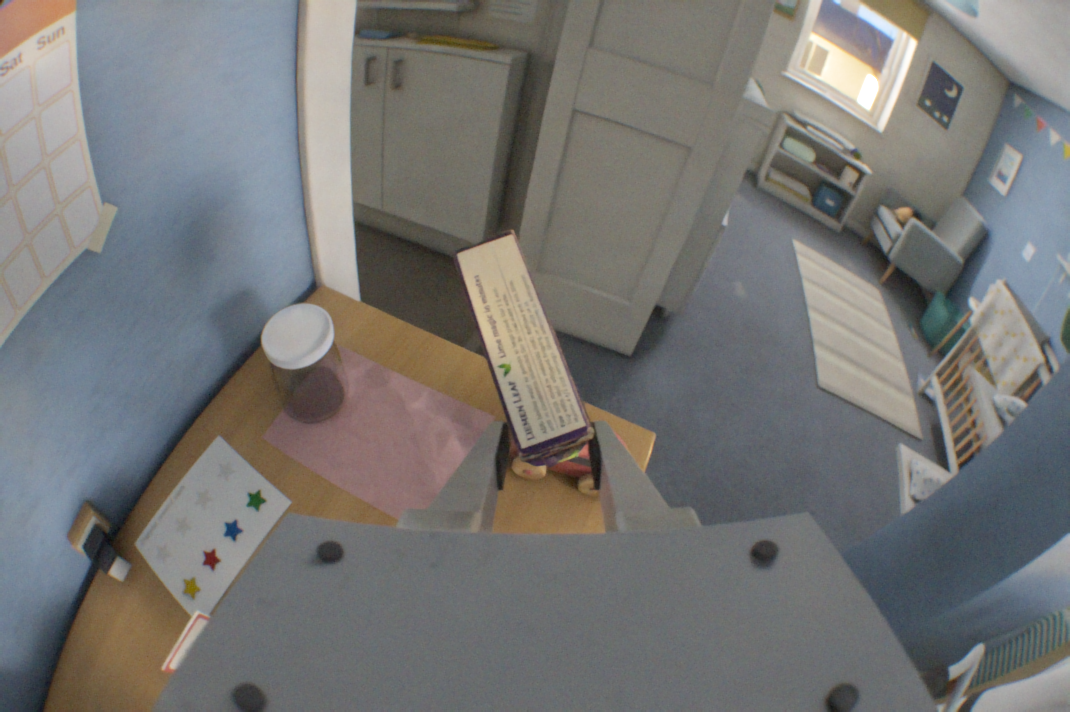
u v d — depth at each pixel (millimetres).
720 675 55
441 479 368
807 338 1891
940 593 556
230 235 329
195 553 268
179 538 270
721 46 796
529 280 175
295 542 88
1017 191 1423
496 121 1173
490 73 1069
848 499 1348
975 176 1991
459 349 459
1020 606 390
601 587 80
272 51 258
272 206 367
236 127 273
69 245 156
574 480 390
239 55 228
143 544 251
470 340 1508
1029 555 329
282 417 371
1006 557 397
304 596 72
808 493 1343
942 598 540
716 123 940
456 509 122
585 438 160
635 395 1487
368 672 57
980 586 437
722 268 2091
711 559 84
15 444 129
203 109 228
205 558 268
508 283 175
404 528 97
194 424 341
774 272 2197
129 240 216
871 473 1443
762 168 2967
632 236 1264
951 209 2204
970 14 648
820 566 75
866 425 1609
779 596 70
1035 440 423
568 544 93
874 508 1335
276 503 319
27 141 81
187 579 251
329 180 412
